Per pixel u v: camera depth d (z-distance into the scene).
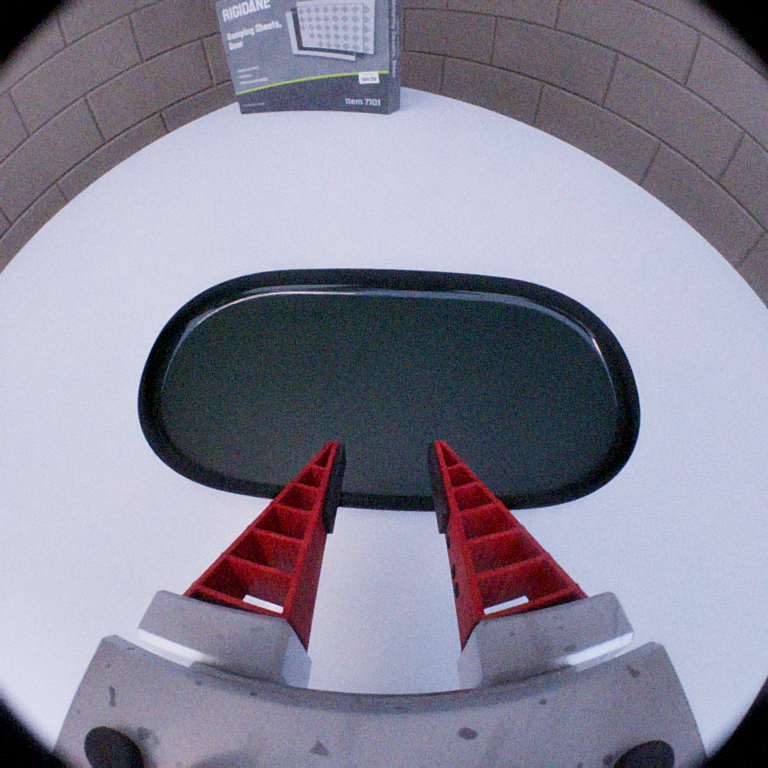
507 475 0.148
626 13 0.224
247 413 0.164
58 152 0.410
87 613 0.105
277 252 0.225
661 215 0.280
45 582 0.106
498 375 0.172
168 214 0.270
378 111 0.370
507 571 0.051
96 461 0.152
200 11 0.370
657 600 0.109
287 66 0.325
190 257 0.230
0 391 0.177
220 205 0.266
